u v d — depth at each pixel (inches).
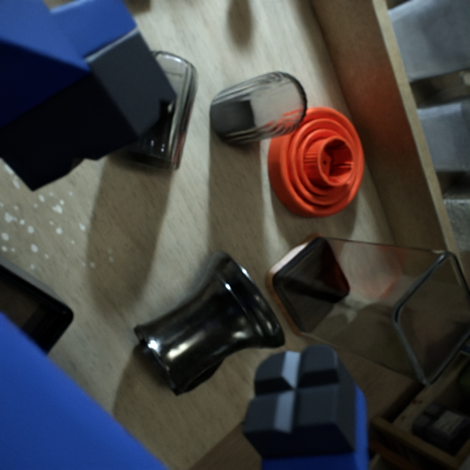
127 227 18.48
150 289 19.21
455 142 24.10
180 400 20.39
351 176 23.37
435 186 23.04
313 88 22.91
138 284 18.92
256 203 21.67
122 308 18.64
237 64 20.53
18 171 2.14
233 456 64.37
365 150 24.82
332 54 23.05
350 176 22.21
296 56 22.20
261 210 21.85
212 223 20.51
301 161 21.50
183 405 20.49
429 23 21.78
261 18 20.99
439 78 26.46
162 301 19.55
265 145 21.67
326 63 23.22
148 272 19.11
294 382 3.36
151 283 19.22
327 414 2.94
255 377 3.52
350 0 20.60
